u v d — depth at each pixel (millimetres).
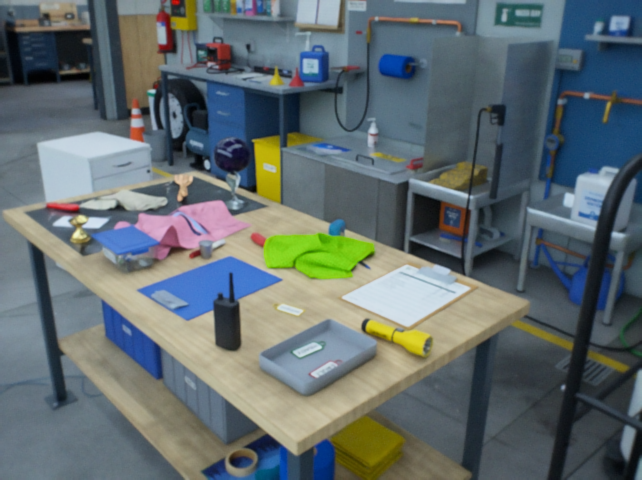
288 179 4360
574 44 3277
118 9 7344
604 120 3066
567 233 3105
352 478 1748
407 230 3720
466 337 1429
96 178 3172
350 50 4470
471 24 3699
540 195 3651
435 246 3610
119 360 2284
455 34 3796
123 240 1744
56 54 10200
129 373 2208
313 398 1210
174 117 6348
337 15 4434
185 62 6171
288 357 1337
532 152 3562
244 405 1206
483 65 3710
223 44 5061
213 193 2398
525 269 3361
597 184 3059
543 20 3386
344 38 4507
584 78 3281
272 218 2149
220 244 1902
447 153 3800
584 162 3391
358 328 1461
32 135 6798
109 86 7534
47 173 3405
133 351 2253
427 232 3816
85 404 2450
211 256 1825
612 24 3054
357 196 3883
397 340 1373
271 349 1318
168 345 1405
